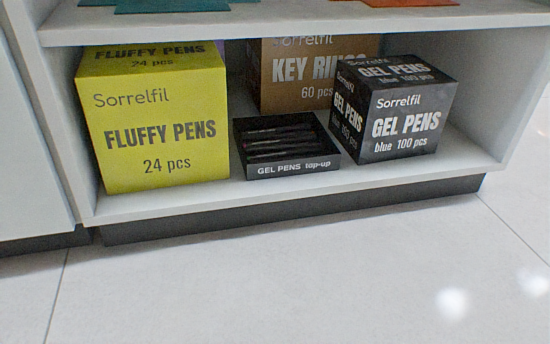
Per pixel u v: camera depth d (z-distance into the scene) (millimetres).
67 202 549
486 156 738
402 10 549
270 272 618
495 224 725
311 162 660
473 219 735
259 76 802
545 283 618
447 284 609
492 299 590
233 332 532
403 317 559
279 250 656
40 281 590
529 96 644
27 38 412
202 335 527
